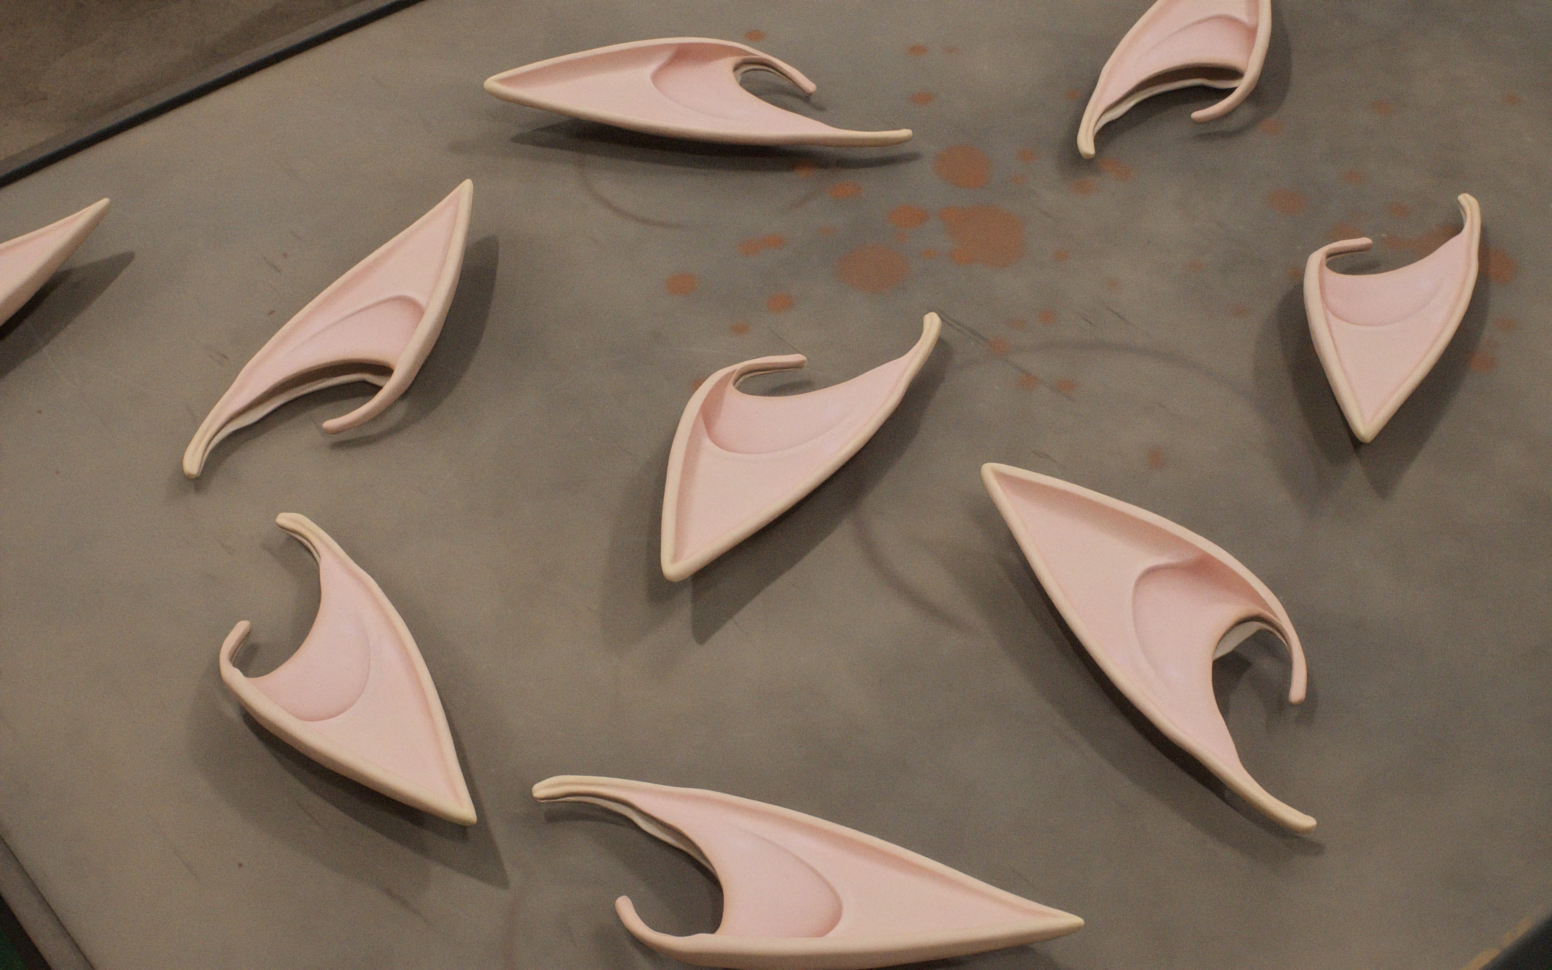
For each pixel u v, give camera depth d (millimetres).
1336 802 506
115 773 526
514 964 485
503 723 533
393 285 629
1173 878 494
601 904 496
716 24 734
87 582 571
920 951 464
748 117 679
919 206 662
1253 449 586
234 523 583
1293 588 552
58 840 513
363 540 577
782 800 514
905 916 474
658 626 552
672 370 617
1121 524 547
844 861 489
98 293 652
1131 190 664
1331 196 659
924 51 716
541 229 663
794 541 570
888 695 534
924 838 505
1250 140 679
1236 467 582
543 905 496
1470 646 536
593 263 650
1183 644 526
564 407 608
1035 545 546
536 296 641
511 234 662
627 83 689
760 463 572
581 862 504
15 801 521
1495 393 597
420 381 618
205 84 720
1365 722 522
